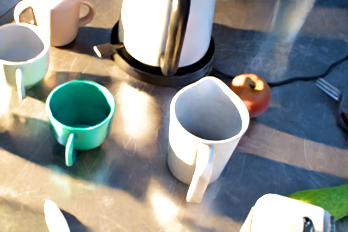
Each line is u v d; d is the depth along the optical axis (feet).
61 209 2.078
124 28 2.564
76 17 2.613
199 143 1.974
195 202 2.099
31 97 2.451
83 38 2.787
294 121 2.611
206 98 2.214
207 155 1.940
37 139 2.292
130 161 2.289
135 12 2.434
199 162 1.917
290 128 2.574
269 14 3.200
